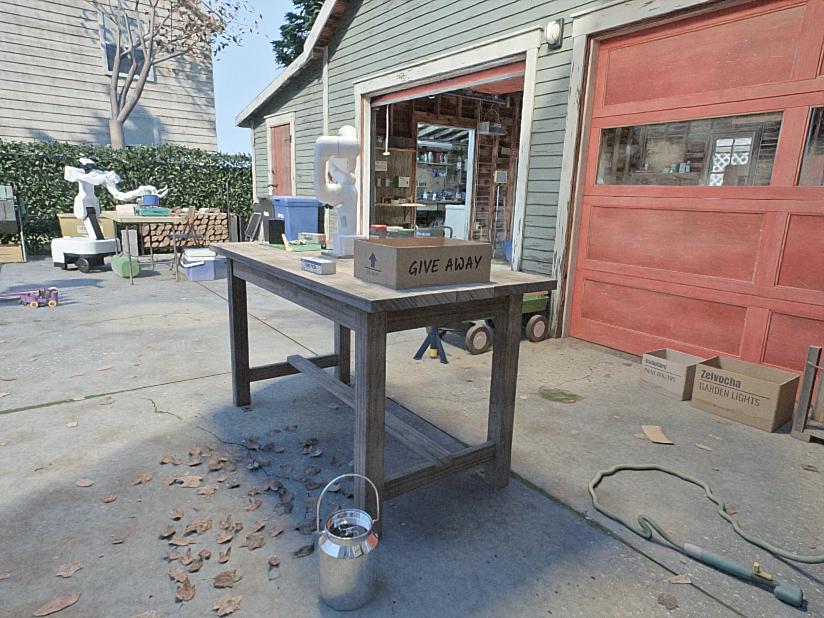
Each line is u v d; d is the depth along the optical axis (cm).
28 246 778.8
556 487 196.4
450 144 1052.7
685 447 231.8
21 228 689.1
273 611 135.9
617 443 233.1
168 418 244.6
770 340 295.3
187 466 203.6
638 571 154.5
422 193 1094.6
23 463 203.7
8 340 356.2
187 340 367.0
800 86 272.3
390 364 328.7
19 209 693.0
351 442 226.0
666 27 323.1
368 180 617.0
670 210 332.7
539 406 270.6
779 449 233.4
